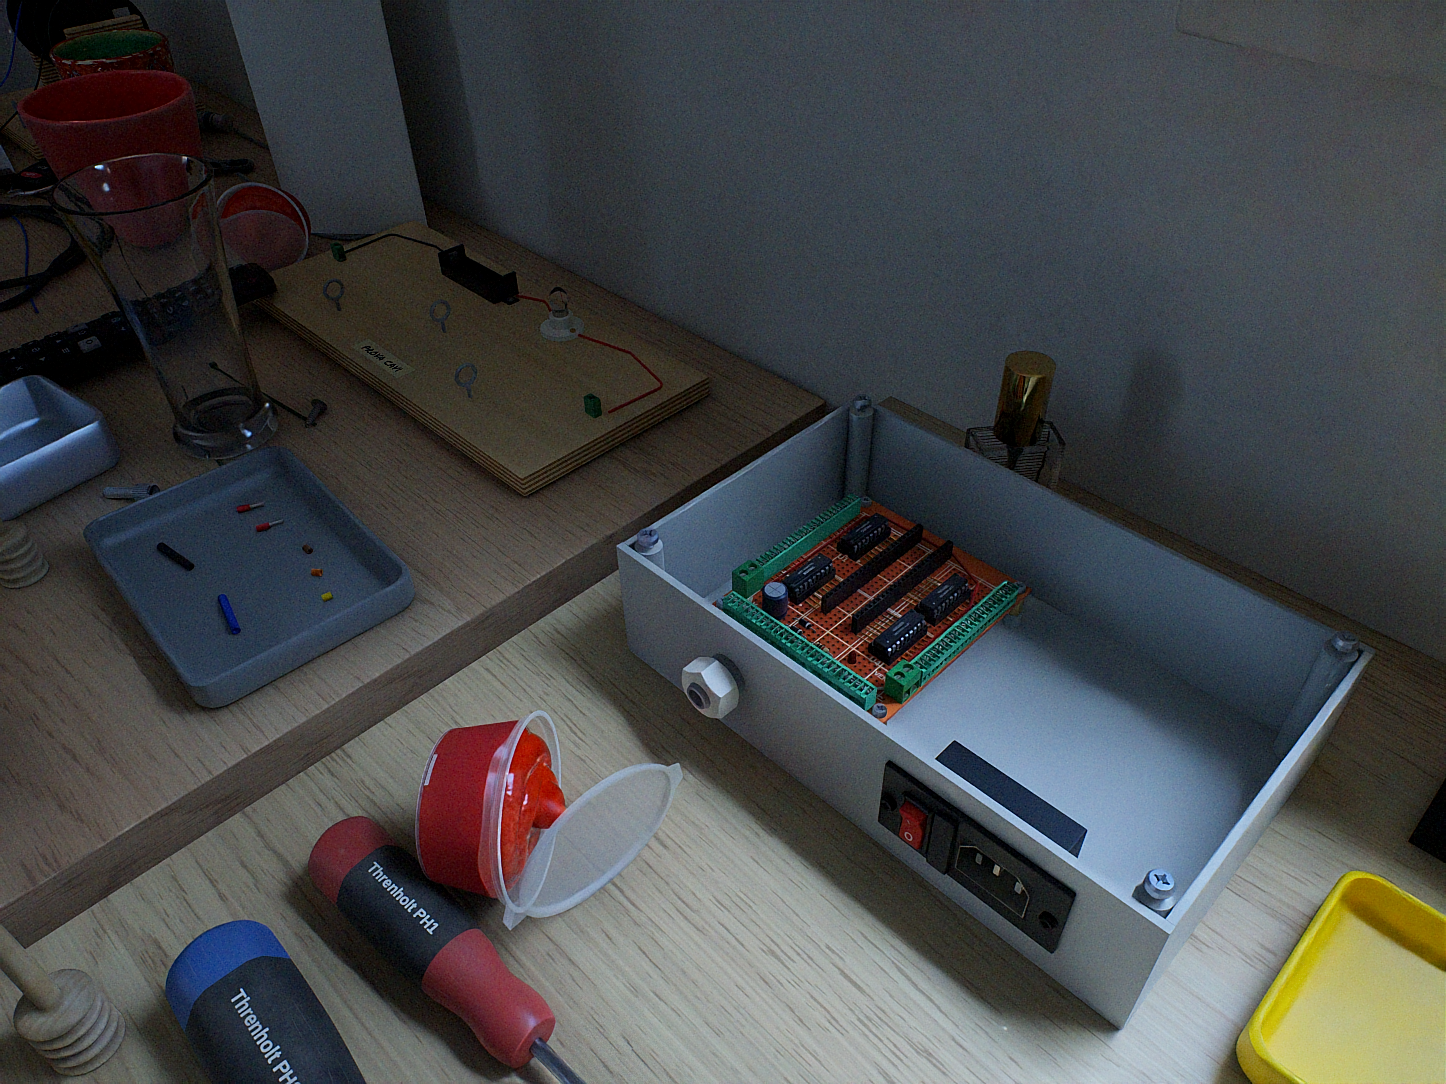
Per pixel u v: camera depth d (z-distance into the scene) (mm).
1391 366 382
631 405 576
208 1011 290
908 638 399
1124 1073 304
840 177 522
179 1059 311
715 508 425
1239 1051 301
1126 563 404
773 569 430
